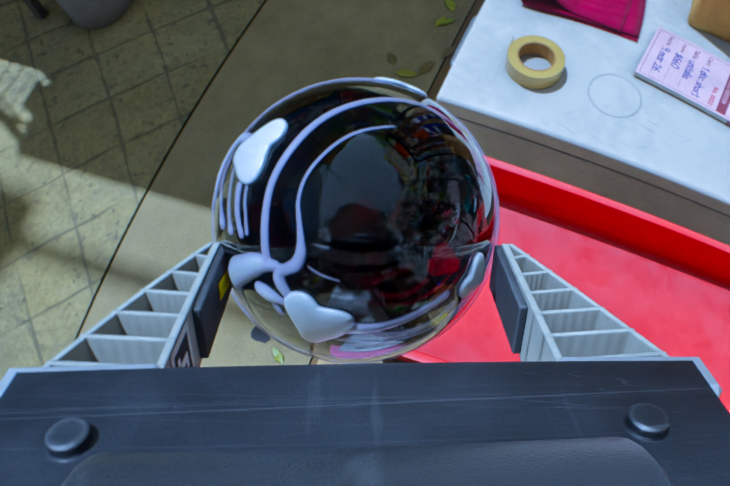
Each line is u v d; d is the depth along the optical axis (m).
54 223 1.143
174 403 0.072
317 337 0.135
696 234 0.501
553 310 0.132
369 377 0.082
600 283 0.529
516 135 0.593
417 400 0.080
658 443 0.080
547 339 0.122
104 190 1.176
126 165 1.194
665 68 0.605
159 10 1.286
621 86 0.600
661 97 0.604
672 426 0.083
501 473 0.051
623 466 0.053
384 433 0.074
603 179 0.623
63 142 1.182
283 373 0.080
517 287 0.141
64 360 0.097
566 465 0.053
